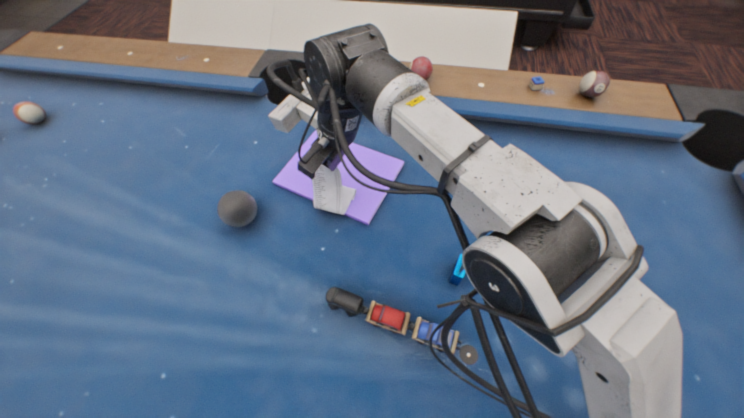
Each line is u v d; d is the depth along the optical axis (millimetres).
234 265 547
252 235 579
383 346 467
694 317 472
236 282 530
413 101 249
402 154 675
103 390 447
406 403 426
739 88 1881
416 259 541
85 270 552
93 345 481
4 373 463
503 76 743
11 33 950
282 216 599
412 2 1995
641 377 166
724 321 467
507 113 673
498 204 191
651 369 168
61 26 2621
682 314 475
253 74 780
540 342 190
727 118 664
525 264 177
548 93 704
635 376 167
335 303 463
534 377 437
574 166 640
